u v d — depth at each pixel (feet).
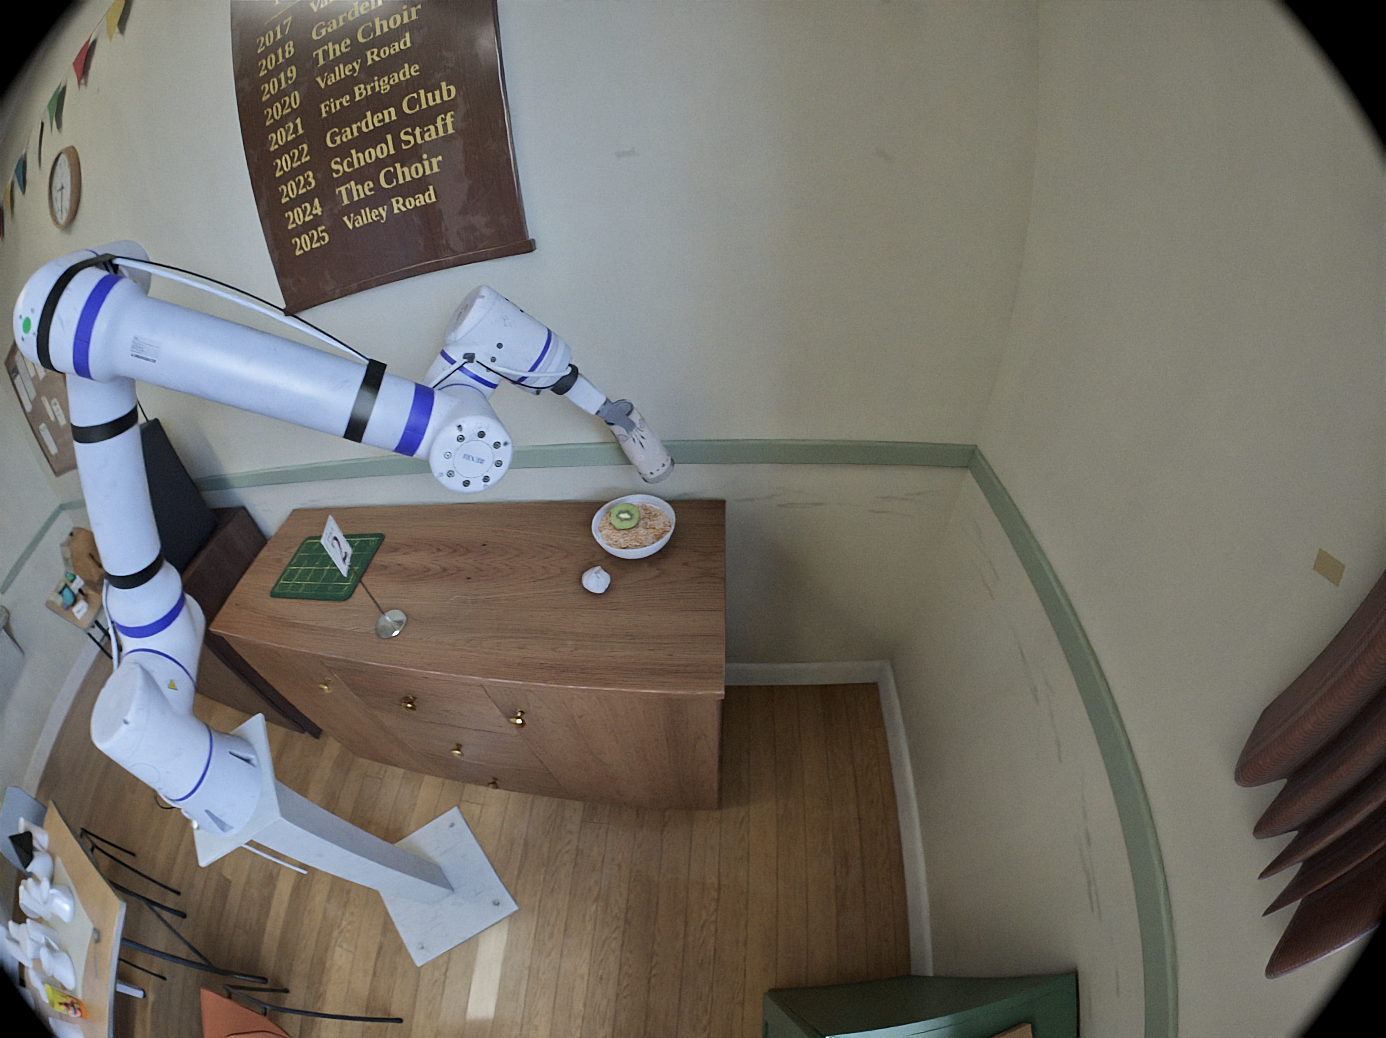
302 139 1.751
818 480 3.452
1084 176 1.400
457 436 1.613
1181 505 1.236
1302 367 0.537
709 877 3.823
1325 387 0.450
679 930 3.447
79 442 0.927
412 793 4.455
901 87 1.648
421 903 3.497
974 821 2.686
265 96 1.454
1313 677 0.419
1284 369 0.622
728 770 4.644
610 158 2.089
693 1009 2.855
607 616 2.813
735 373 2.942
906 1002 1.655
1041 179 1.749
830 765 4.568
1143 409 1.425
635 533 3.099
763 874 3.800
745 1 1.426
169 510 3.053
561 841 4.135
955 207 2.057
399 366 2.991
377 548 3.388
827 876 3.707
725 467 3.440
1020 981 1.370
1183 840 0.901
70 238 1.518
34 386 2.609
